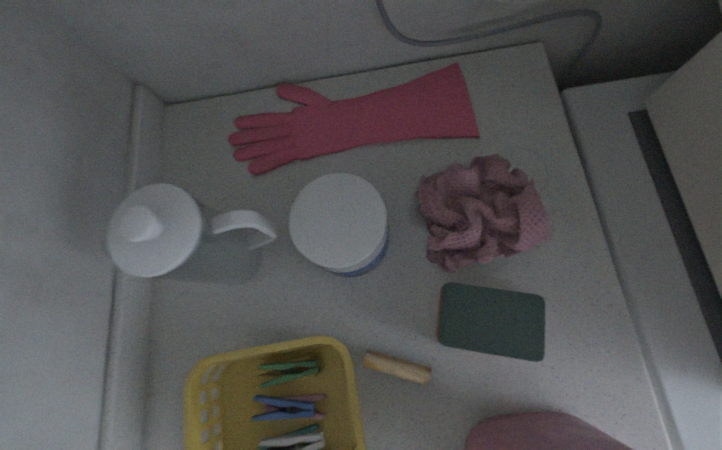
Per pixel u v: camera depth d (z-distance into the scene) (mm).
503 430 326
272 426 392
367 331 411
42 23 368
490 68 489
